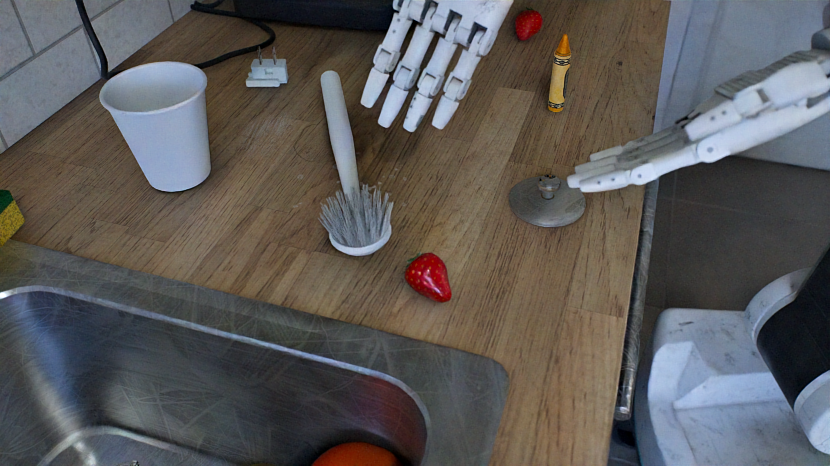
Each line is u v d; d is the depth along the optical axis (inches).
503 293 21.40
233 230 23.81
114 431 25.66
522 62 32.29
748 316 38.91
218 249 23.11
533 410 18.25
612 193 24.96
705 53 77.60
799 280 36.93
